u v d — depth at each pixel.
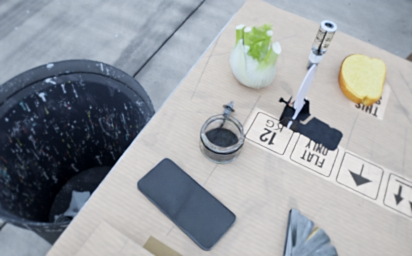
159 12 2.188
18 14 2.099
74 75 1.112
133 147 0.582
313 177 0.574
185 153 0.583
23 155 1.158
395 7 2.434
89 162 1.486
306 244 0.495
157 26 2.109
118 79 1.094
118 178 0.548
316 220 0.531
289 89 0.681
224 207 0.524
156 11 2.192
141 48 1.991
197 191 0.535
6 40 1.962
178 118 0.622
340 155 0.602
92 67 1.093
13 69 1.838
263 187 0.557
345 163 0.593
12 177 1.098
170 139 0.596
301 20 0.804
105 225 0.449
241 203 0.539
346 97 0.681
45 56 1.908
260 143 0.605
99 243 0.436
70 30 2.041
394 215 0.544
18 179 1.140
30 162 1.207
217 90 0.666
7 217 0.836
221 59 0.714
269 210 0.536
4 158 1.053
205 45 2.041
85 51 1.949
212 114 0.633
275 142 0.608
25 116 1.099
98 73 1.111
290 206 0.542
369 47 0.767
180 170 0.553
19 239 1.336
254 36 0.586
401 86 0.711
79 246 0.482
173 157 0.577
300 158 0.593
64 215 1.363
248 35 0.589
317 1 2.387
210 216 0.515
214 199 0.530
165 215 0.517
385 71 0.694
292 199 0.549
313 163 0.589
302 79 0.699
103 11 2.160
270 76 0.622
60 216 1.351
